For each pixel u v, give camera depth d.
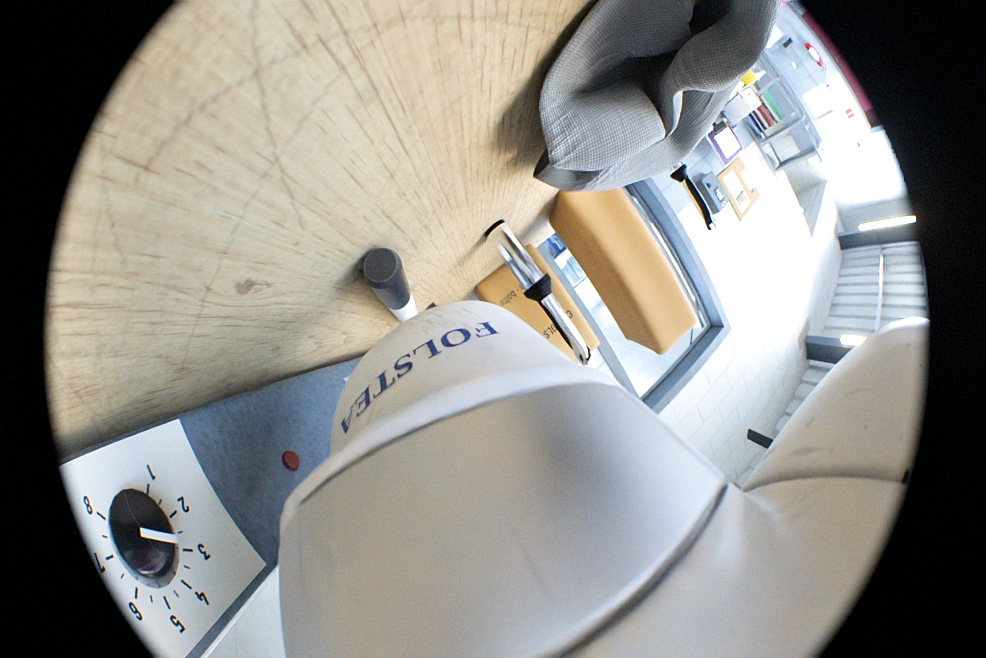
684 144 0.101
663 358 2.870
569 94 0.078
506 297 0.399
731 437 1.638
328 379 0.155
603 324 5.867
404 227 0.110
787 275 1.502
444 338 0.056
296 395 0.121
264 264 0.060
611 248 0.232
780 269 1.504
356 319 0.160
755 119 1.221
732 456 1.650
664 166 0.110
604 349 1.611
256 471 0.073
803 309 1.511
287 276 0.074
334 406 0.146
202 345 0.055
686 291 1.789
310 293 0.094
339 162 0.054
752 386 1.599
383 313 0.192
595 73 0.075
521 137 0.104
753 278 1.535
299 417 0.114
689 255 1.559
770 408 1.605
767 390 1.595
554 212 0.286
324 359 0.171
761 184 1.446
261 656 0.094
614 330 5.006
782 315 1.536
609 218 0.230
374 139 0.056
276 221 0.052
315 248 0.075
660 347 0.240
